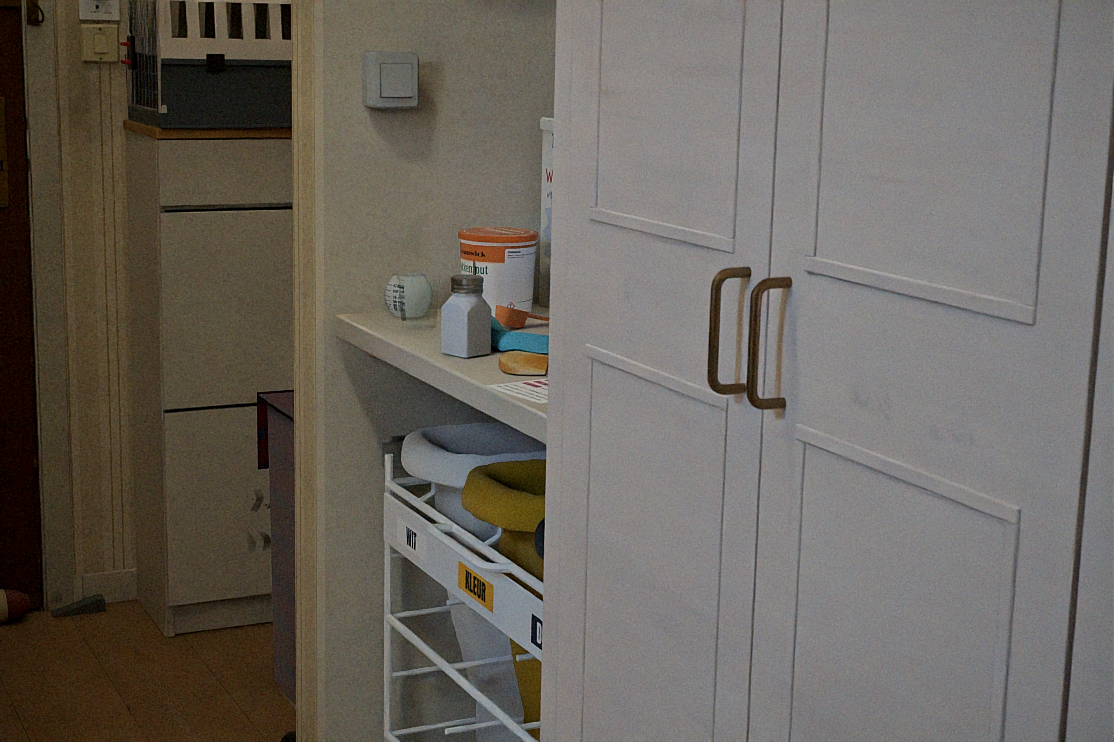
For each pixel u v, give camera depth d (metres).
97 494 3.802
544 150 2.473
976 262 1.153
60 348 3.695
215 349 3.548
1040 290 1.100
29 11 3.530
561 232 1.709
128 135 3.644
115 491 3.818
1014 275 1.121
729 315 1.436
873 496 1.273
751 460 1.421
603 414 1.652
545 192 2.479
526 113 2.495
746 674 1.450
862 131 1.256
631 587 1.624
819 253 1.314
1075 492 1.084
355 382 2.457
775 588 1.401
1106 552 1.063
